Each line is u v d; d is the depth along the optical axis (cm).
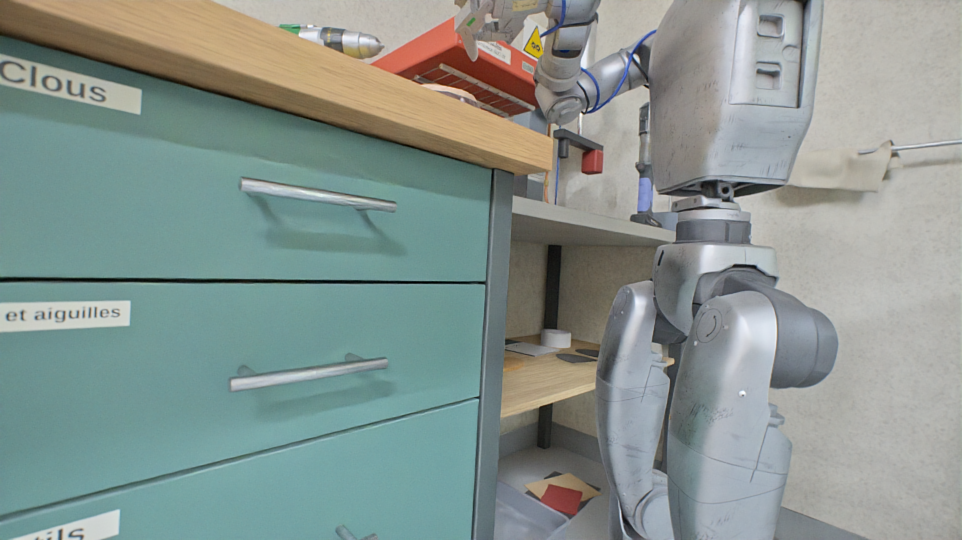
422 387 51.0
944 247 99.7
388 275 47.1
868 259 109.0
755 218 127.2
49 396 29.0
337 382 43.5
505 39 60.2
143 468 32.7
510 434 162.4
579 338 168.5
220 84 33.9
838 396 112.2
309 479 41.8
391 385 48.0
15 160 27.4
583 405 166.1
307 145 40.4
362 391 45.5
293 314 40.1
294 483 40.8
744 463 41.1
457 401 56.4
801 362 41.2
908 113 104.8
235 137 36.1
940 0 101.7
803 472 116.9
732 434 41.0
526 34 160.1
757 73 48.6
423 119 43.2
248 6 95.0
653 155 62.2
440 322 52.5
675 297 54.6
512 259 160.1
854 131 111.9
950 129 99.8
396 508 49.2
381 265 46.4
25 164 27.8
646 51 69.4
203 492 35.6
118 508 31.8
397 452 48.9
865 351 108.8
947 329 98.9
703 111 50.5
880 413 106.4
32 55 27.8
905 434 103.2
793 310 42.4
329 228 42.2
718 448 41.3
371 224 45.4
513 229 105.3
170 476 34.3
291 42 34.0
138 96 31.5
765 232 125.2
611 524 69.6
